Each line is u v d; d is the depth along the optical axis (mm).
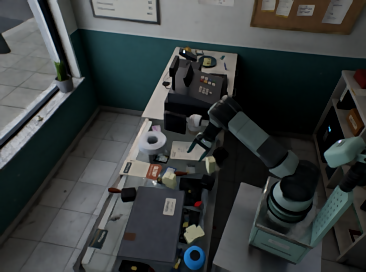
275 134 3112
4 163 1966
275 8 2198
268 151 935
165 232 1183
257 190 1387
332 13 2152
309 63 2471
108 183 2550
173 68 1586
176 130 1679
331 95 2648
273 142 938
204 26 2414
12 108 3327
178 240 1188
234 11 2282
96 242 1165
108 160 2758
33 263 2017
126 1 2385
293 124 2977
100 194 2459
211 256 2080
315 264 1127
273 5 2185
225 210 2374
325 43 2327
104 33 2643
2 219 2082
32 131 2218
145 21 2470
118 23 2547
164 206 1277
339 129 2415
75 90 2699
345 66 2432
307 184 894
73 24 2577
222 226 2263
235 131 954
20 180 2185
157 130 1716
